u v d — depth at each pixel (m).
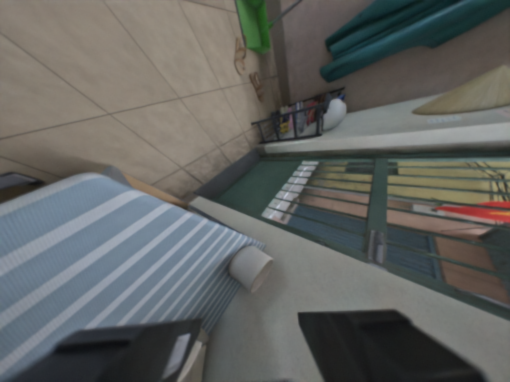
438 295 0.215
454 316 0.195
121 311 0.107
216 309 0.244
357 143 0.803
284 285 0.296
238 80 0.908
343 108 0.816
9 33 0.328
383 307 0.224
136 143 0.584
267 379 0.204
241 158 1.190
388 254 1.942
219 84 0.807
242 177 1.214
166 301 0.141
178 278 0.145
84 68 0.426
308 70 1.103
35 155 0.405
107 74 0.465
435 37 0.705
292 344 0.224
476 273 1.492
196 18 0.617
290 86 1.271
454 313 0.197
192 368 0.150
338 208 2.801
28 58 0.355
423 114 0.727
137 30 0.488
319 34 0.906
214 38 0.705
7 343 0.066
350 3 0.754
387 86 0.977
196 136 0.793
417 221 2.112
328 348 0.058
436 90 0.889
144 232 0.102
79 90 0.431
